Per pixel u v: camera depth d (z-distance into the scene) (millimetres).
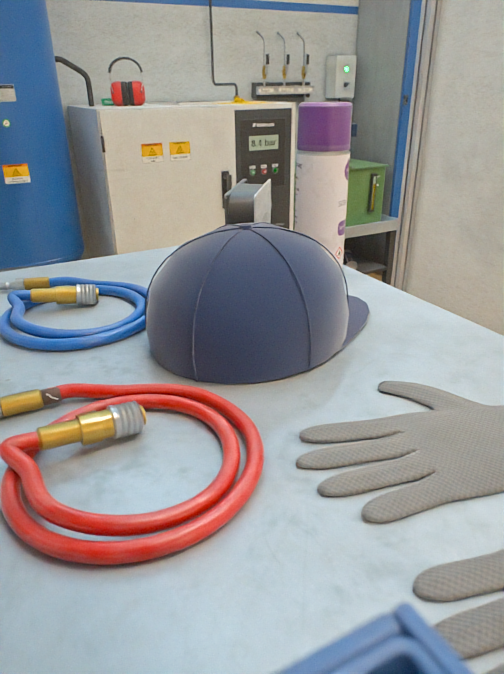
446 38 1483
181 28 2576
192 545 296
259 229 485
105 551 279
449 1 1449
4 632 250
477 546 292
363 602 262
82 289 607
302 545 295
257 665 234
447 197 1600
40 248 2145
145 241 2259
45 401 418
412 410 415
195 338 441
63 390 425
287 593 267
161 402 413
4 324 547
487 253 1516
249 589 269
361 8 2947
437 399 419
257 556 288
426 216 1691
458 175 1547
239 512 318
